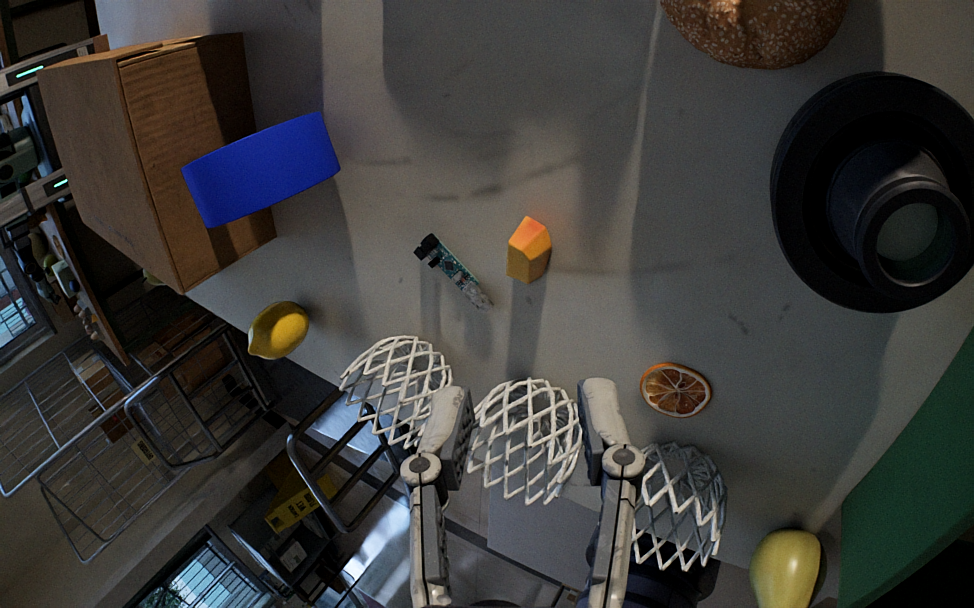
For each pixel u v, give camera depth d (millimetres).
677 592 492
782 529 304
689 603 494
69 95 317
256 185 271
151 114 288
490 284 341
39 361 1951
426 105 285
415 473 121
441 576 93
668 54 196
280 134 270
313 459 3414
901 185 111
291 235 443
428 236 338
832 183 154
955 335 173
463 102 270
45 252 1717
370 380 439
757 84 181
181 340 2501
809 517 293
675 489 356
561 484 324
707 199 226
